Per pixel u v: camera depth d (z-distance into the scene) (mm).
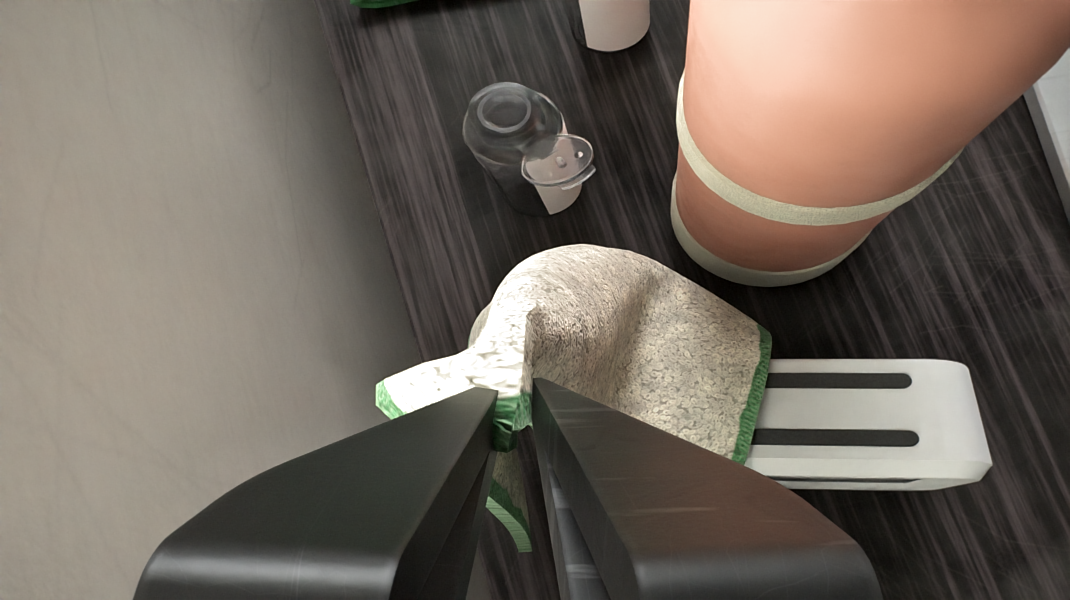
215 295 328
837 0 150
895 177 204
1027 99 363
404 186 388
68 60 283
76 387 229
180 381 281
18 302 218
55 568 199
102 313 252
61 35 284
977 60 151
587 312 188
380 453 97
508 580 349
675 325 293
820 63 156
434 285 378
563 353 170
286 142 479
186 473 266
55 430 215
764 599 69
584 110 387
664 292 301
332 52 406
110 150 289
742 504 82
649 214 374
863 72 154
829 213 231
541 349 160
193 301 309
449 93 395
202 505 268
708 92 194
